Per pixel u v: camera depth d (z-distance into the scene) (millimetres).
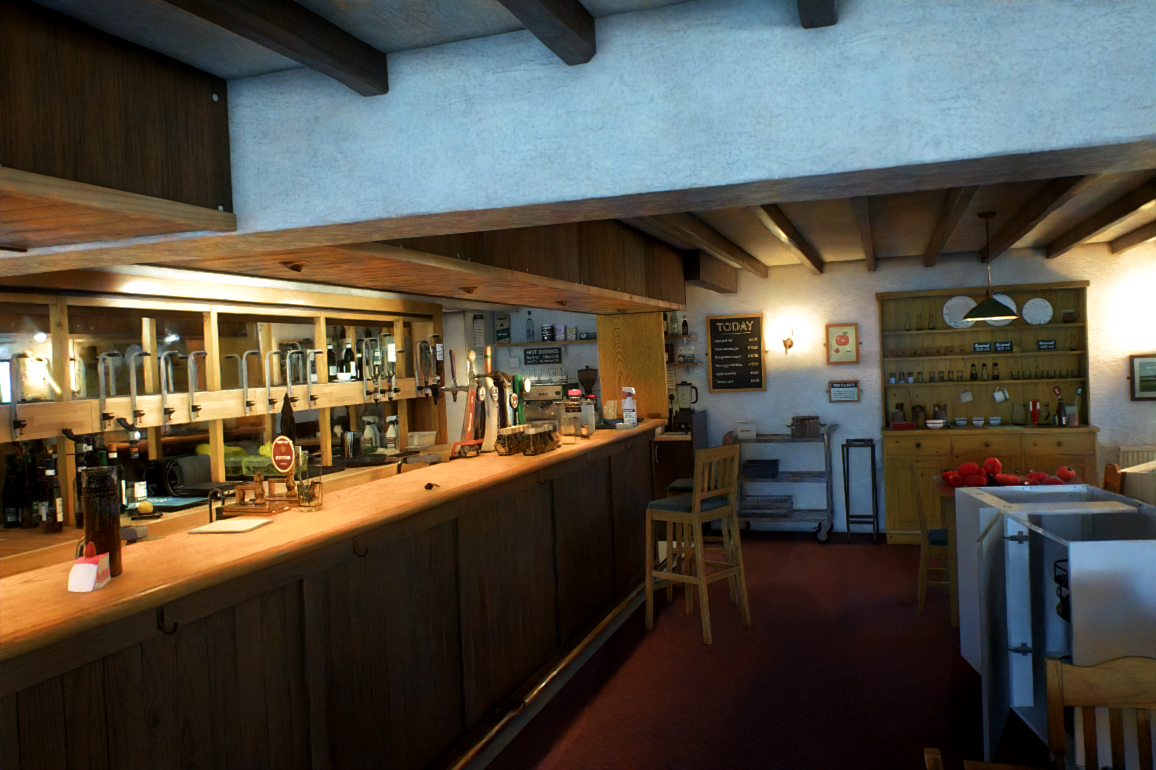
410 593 3212
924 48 1527
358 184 1882
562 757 3600
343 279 3230
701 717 3938
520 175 1765
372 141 1868
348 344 6137
